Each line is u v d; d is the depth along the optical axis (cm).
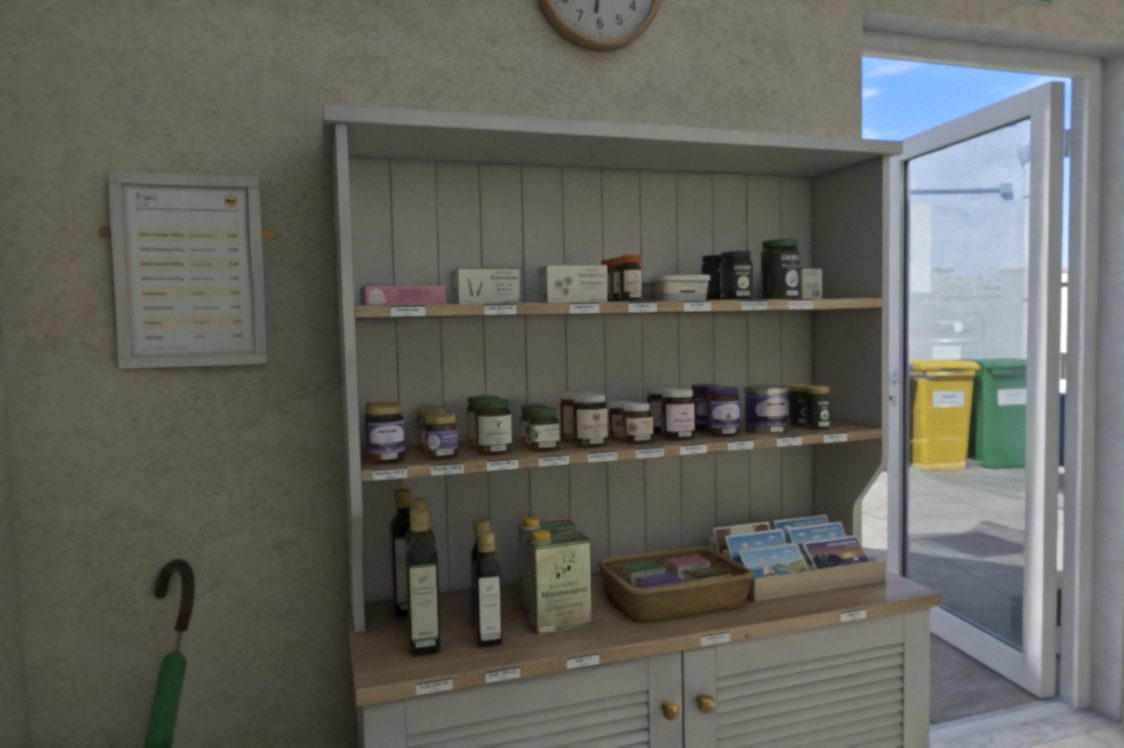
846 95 199.5
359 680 129.7
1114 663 245.5
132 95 148.4
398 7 163.1
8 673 140.0
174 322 151.8
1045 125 248.8
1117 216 238.6
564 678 139.9
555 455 150.7
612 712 144.1
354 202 161.0
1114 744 232.1
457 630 150.0
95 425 149.4
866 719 163.3
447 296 168.2
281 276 158.6
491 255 170.8
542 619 147.2
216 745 159.4
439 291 145.9
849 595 164.0
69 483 148.5
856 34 199.4
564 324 177.0
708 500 191.3
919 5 205.2
